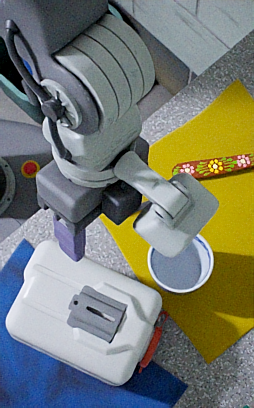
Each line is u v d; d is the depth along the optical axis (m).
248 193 0.930
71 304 0.773
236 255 0.901
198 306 0.879
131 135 0.518
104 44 0.439
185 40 1.684
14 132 1.695
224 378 0.848
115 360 0.769
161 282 0.879
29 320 0.774
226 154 0.951
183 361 0.857
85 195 0.536
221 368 0.852
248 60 1.003
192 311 0.877
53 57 0.435
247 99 0.979
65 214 0.550
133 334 0.773
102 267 0.808
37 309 0.781
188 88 0.990
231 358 0.856
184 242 0.532
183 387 0.844
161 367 0.853
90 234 0.918
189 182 0.536
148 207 0.567
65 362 0.806
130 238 0.913
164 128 0.969
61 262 0.799
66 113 0.451
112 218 0.567
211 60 1.647
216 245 0.906
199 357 0.858
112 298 0.785
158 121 0.973
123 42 0.445
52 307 0.781
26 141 1.685
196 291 0.886
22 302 0.782
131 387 0.847
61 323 0.776
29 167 1.649
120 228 0.918
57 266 0.797
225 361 0.855
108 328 0.768
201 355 0.858
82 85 0.431
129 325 0.776
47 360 0.861
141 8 1.757
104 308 0.775
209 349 0.859
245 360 0.855
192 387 0.845
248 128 0.964
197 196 0.533
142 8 1.752
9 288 0.894
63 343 0.769
